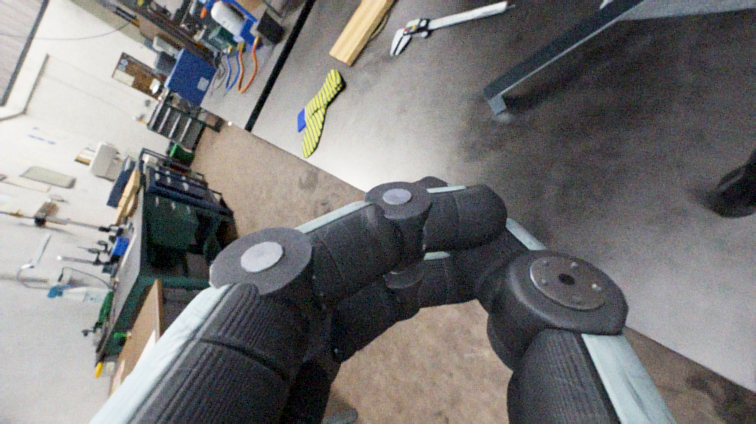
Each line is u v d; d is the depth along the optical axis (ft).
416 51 1.635
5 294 4.952
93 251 6.309
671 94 0.789
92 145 15.160
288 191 7.797
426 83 1.492
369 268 0.228
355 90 1.965
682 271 0.673
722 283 0.626
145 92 14.284
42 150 11.342
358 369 4.379
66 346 4.659
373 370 4.191
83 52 14.711
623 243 0.762
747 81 0.695
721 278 0.629
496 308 0.258
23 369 4.044
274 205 8.117
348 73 2.110
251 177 10.056
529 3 1.207
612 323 0.188
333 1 2.781
